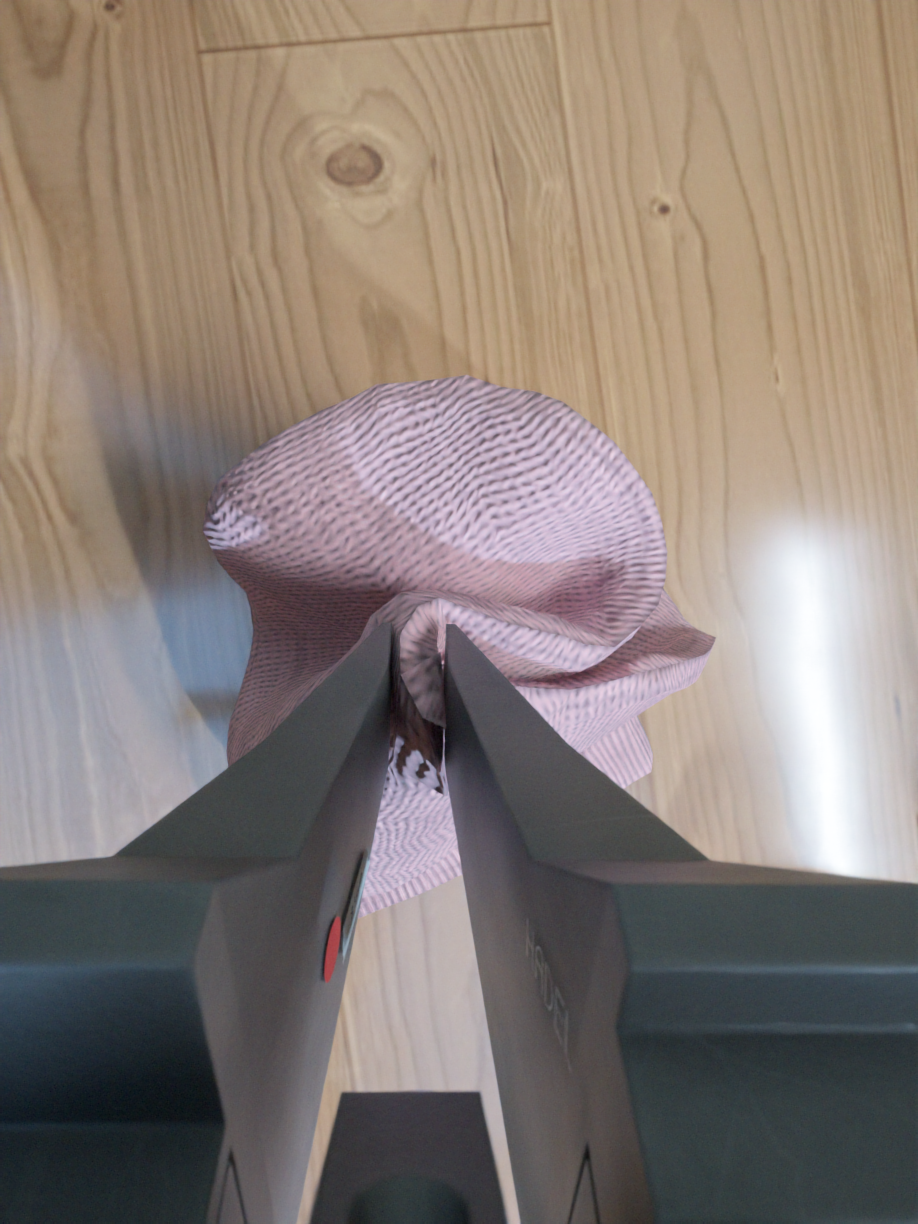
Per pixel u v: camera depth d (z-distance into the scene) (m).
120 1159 0.053
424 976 0.215
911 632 0.225
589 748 0.208
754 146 0.217
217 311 0.205
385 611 0.130
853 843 0.225
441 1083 0.216
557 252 0.213
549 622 0.136
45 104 0.200
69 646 0.204
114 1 0.201
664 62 0.214
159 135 0.203
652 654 0.155
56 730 0.204
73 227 0.201
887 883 0.053
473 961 0.216
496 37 0.210
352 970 0.213
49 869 0.058
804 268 0.219
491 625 0.132
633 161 0.214
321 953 0.085
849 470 0.222
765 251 0.218
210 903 0.050
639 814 0.079
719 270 0.217
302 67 0.205
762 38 0.216
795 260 0.219
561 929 0.064
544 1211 0.075
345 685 0.104
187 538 0.206
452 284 0.210
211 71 0.203
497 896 0.088
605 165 0.213
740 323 0.218
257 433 0.207
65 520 0.203
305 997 0.080
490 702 0.101
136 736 0.206
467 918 0.215
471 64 0.209
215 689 0.208
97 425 0.203
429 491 0.137
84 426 0.203
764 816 0.222
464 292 0.211
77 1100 0.053
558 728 0.141
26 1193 0.051
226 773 0.084
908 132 0.221
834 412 0.221
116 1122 0.055
